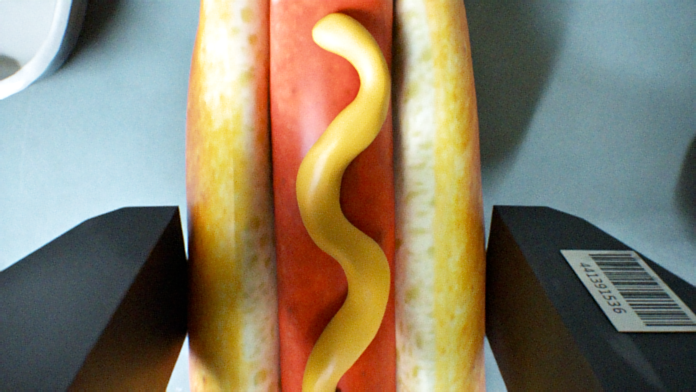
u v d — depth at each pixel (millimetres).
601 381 56
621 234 127
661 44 123
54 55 103
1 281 73
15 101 120
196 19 119
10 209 122
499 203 125
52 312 67
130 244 82
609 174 125
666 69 123
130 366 72
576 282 74
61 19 101
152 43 120
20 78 102
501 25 121
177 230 94
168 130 122
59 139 121
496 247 94
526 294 79
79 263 77
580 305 69
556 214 93
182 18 119
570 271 76
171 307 90
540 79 123
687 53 123
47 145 121
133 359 73
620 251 81
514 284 84
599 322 66
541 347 73
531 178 125
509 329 86
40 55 102
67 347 61
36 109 120
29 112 120
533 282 76
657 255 128
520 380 81
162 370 85
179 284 95
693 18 122
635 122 124
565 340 65
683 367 58
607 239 85
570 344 64
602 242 84
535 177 125
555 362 68
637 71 123
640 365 59
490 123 123
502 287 90
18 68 113
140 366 76
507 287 88
